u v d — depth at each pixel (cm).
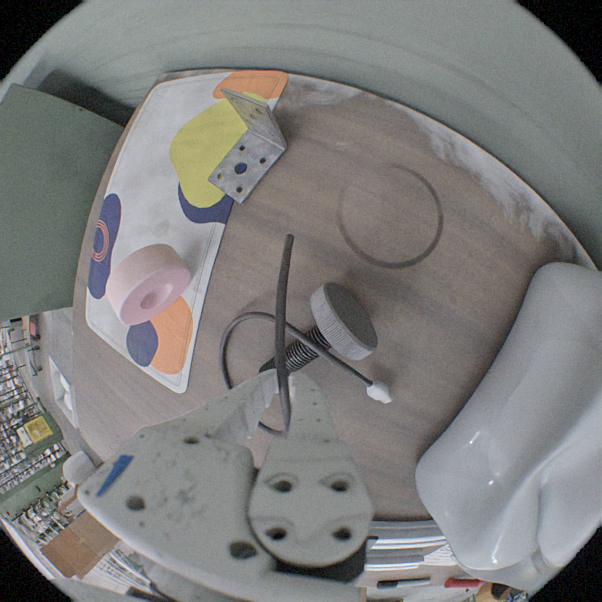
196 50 13.4
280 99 15.7
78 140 23.3
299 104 15.5
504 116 8.7
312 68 14.4
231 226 18.1
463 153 13.6
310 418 7.1
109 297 13.6
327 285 14.1
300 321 18.1
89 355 25.0
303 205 16.8
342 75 14.2
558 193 10.4
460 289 15.3
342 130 15.3
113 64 13.7
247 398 8.4
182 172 18.2
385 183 15.4
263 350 19.0
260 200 17.4
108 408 25.8
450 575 19.7
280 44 11.8
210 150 17.4
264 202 17.3
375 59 10.6
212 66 16.7
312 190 16.5
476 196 14.0
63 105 14.9
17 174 14.2
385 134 14.7
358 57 11.1
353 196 16.0
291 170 16.6
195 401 21.3
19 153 12.3
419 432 17.4
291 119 15.9
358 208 16.1
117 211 20.4
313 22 8.4
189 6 6.2
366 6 5.5
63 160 22.7
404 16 5.3
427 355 16.5
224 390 20.4
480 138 12.9
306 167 16.3
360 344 12.4
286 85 15.4
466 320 15.5
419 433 17.4
